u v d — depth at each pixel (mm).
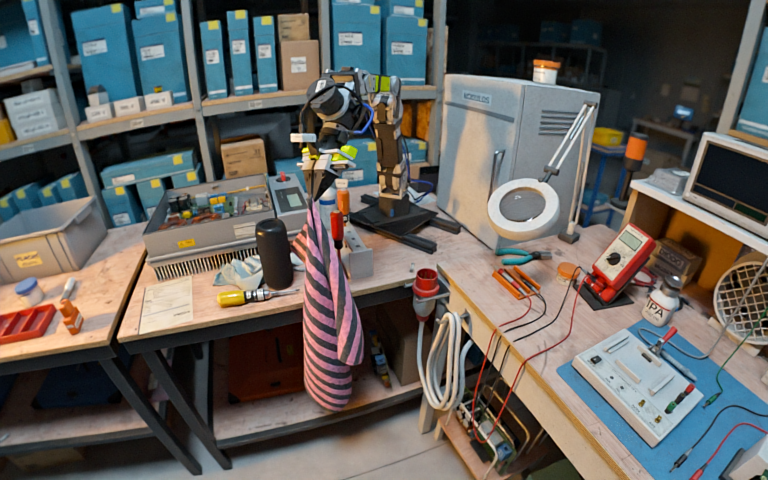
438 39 1314
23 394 889
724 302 591
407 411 1381
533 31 7020
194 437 1206
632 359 520
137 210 1268
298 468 1137
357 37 1209
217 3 4870
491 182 899
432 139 1567
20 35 850
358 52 1242
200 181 1303
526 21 7033
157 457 1099
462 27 6385
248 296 789
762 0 531
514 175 875
